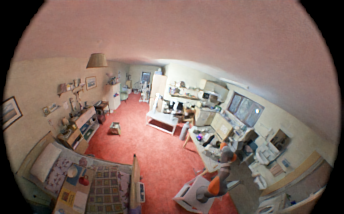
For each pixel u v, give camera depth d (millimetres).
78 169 368
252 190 881
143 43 780
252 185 1019
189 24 304
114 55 1445
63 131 672
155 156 1858
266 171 967
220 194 430
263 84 663
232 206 696
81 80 1129
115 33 402
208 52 716
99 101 2256
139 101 4287
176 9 183
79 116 1117
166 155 1961
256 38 151
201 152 1386
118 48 909
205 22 241
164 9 188
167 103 3211
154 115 2646
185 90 3088
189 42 602
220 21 187
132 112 3384
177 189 1190
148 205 790
